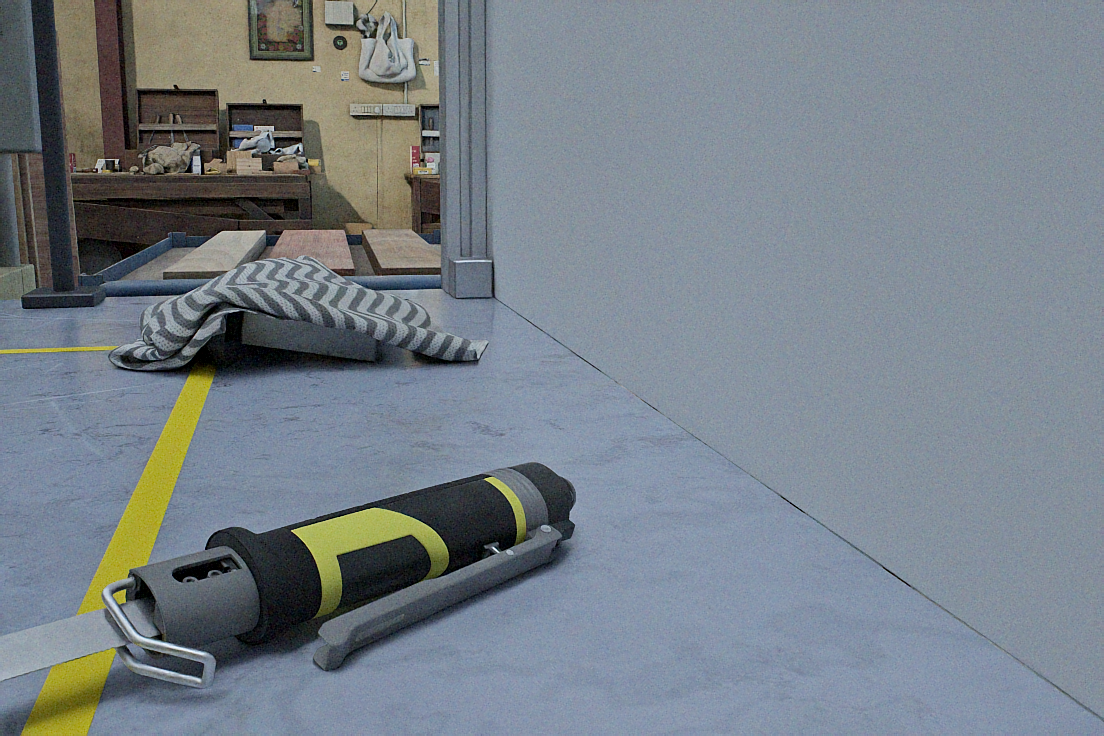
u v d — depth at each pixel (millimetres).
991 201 272
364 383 603
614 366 612
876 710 245
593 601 306
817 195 364
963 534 290
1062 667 252
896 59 312
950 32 286
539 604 304
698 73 467
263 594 266
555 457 455
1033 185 256
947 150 290
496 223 957
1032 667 263
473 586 304
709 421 471
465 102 987
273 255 1530
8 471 427
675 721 240
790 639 282
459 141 984
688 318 492
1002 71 265
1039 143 253
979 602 284
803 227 376
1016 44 260
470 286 973
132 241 6819
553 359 680
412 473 430
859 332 341
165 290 1210
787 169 386
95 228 6754
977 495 283
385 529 298
